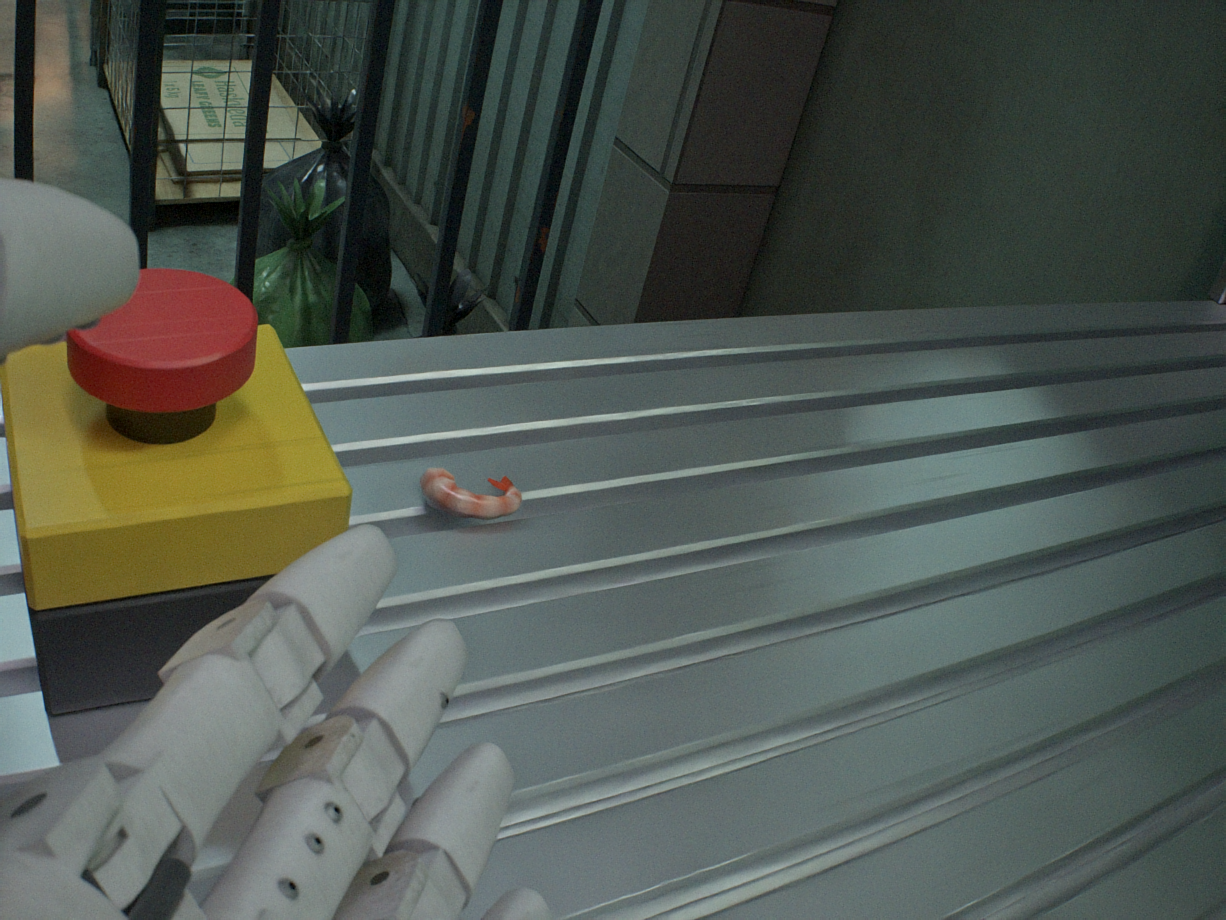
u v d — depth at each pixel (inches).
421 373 14.61
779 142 44.60
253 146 36.76
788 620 12.42
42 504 8.10
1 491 11.16
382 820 5.55
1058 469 16.40
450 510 12.30
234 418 9.48
